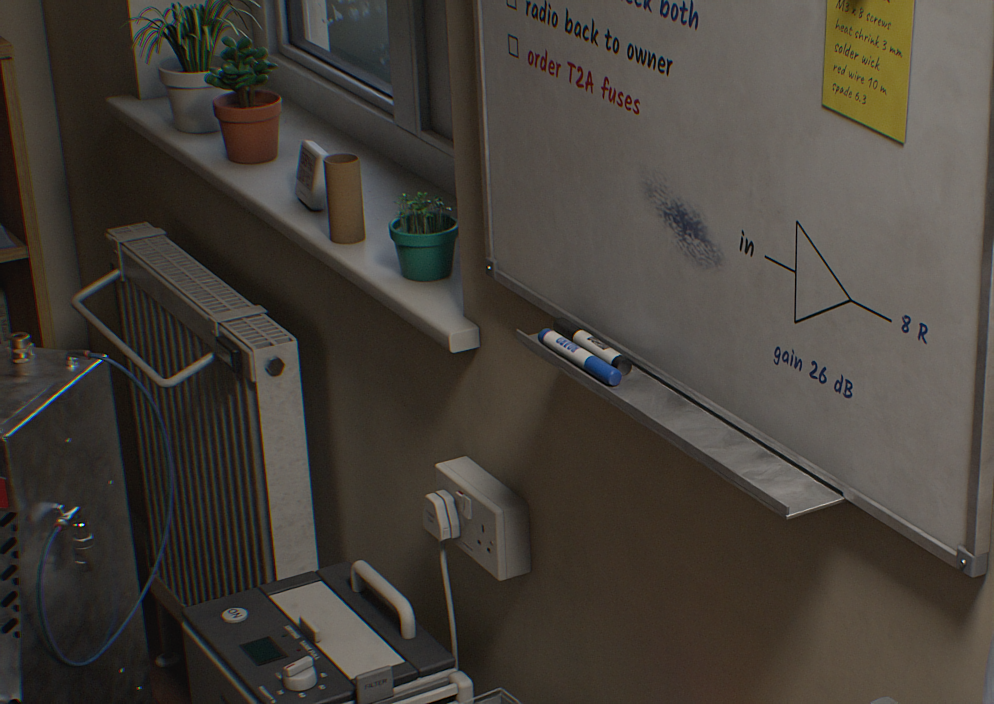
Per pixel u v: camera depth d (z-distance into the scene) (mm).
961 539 1694
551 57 2050
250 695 2460
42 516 2404
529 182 2152
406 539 2694
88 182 3441
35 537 2393
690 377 1983
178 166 3059
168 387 2792
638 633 2227
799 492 1823
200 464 3000
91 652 2547
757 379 1887
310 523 2855
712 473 2018
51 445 2407
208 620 2580
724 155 1841
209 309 2829
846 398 1779
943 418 1674
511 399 2340
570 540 2306
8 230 3302
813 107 1715
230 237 2954
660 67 1891
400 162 2862
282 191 2764
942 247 1621
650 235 1979
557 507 2312
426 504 2442
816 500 1810
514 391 2329
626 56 1935
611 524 2216
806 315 1797
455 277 2493
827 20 1668
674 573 2129
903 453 1731
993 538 1679
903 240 1659
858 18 1636
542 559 2376
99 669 2571
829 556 1884
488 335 2348
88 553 2456
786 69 1732
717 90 1825
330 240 2602
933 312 1651
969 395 1639
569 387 2218
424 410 2546
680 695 2184
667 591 2151
